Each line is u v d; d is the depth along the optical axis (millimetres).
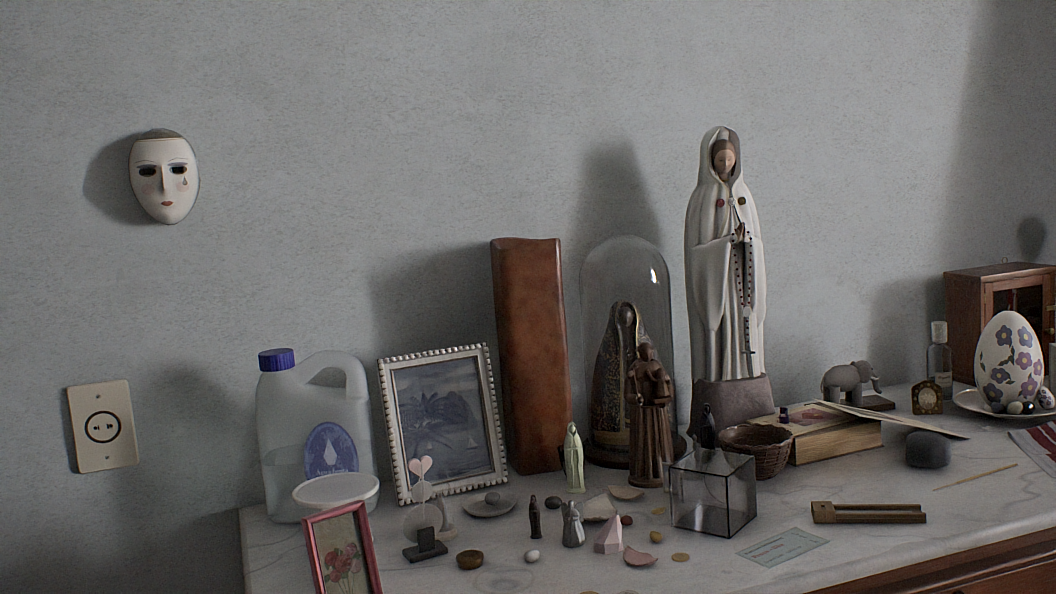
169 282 1223
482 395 1284
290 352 1187
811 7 1498
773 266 1533
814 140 1530
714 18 1443
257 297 1263
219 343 1253
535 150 1371
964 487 1147
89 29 1156
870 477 1203
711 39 1445
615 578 976
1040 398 1387
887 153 1583
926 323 1655
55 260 1174
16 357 1173
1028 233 1709
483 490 1263
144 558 1254
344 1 1254
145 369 1226
